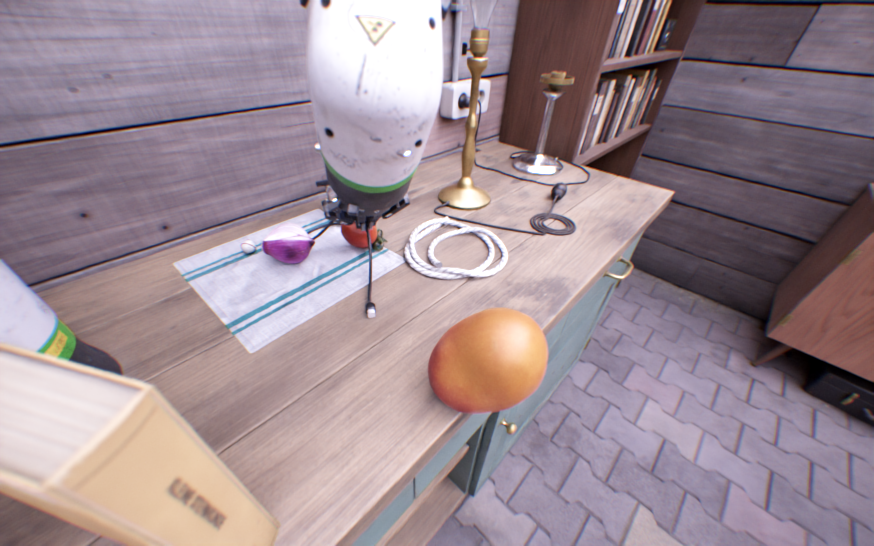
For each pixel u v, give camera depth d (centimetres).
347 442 34.6
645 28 112.4
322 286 53.6
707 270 174.3
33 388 15.0
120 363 41.3
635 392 134.2
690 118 151.7
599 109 115.8
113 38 44.8
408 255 59.6
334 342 44.9
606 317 168.2
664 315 169.8
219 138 58.8
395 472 32.5
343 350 43.9
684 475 110.2
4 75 40.0
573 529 97.8
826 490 107.9
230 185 63.6
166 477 16.2
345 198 36.7
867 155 122.2
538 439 118.3
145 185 54.4
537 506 102.1
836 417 128.2
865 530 99.6
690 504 103.7
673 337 158.1
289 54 60.7
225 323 46.8
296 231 57.0
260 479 31.7
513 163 97.5
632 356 148.5
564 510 101.5
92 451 12.7
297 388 39.3
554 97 85.2
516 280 56.5
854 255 106.2
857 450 118.4
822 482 109.8
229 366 41.4
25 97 41.9
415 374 41.3
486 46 60.4
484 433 72.3
